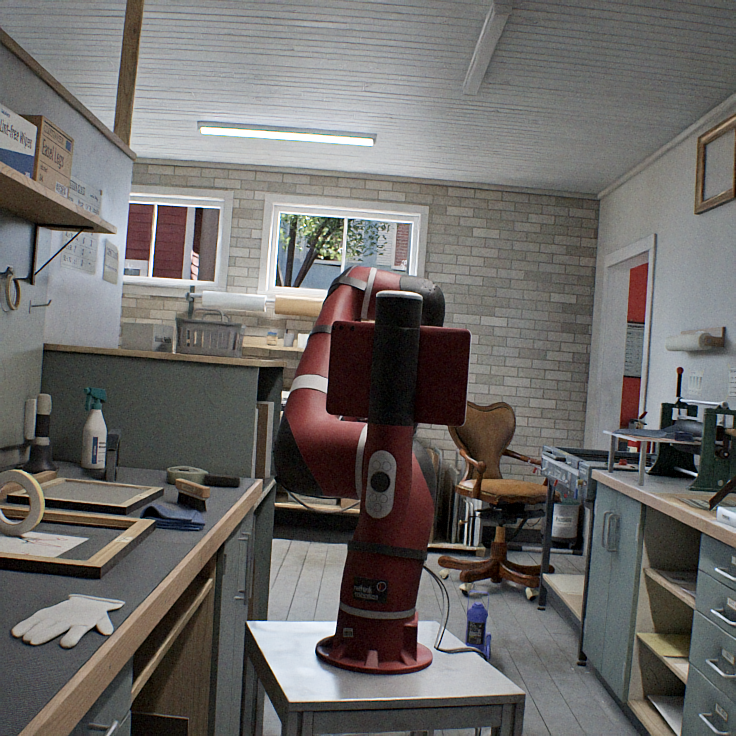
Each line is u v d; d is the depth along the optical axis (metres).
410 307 1.586
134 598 1.382
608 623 3.781
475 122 5.682
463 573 5.534
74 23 4.330
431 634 1.788
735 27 3.730
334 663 1.547
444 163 6.897
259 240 7.484
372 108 5.554
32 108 2.672
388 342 1.585
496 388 7.528
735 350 4.495
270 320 7.492
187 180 7.469
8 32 4.480
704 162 5.067
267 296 7.476
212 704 2.302
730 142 4.696
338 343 1.666
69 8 4.132
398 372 1.584
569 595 4.797
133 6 3.820
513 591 5.760
